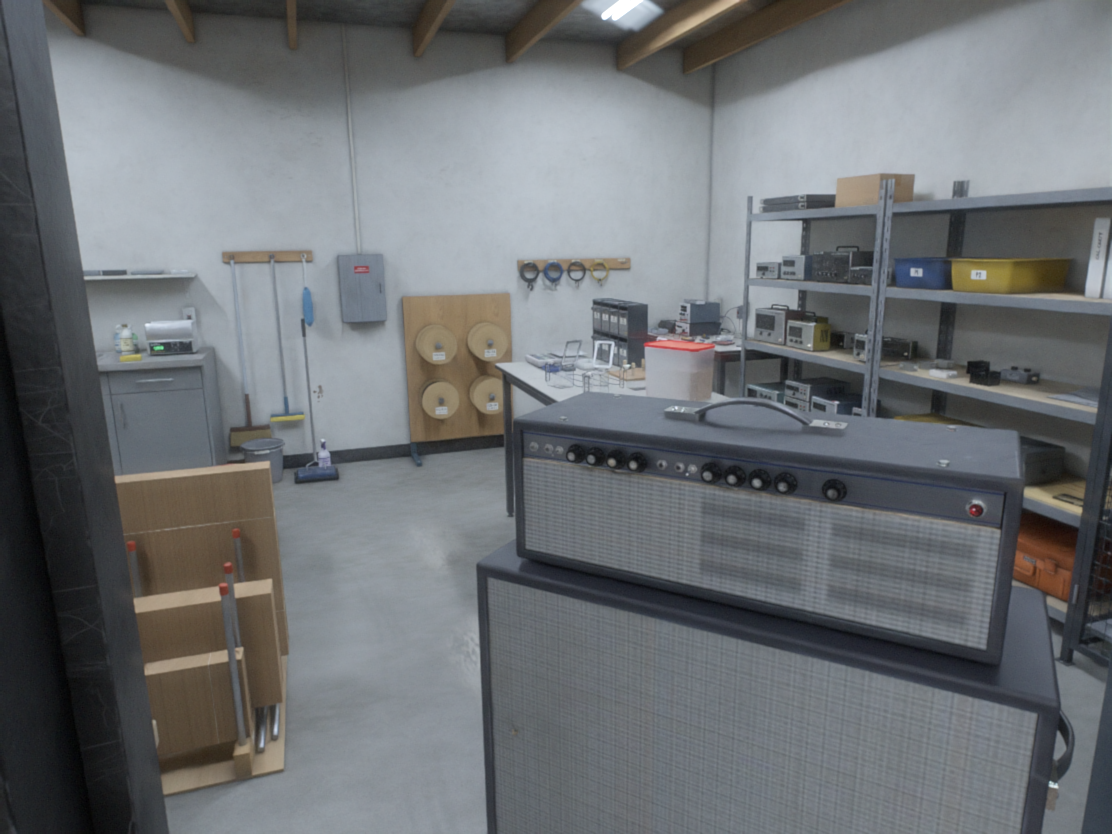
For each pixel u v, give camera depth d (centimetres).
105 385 437.5
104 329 482.3
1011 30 340.4
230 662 218.1
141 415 447.0
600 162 564.5
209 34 467.1
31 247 19.4
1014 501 80.8
